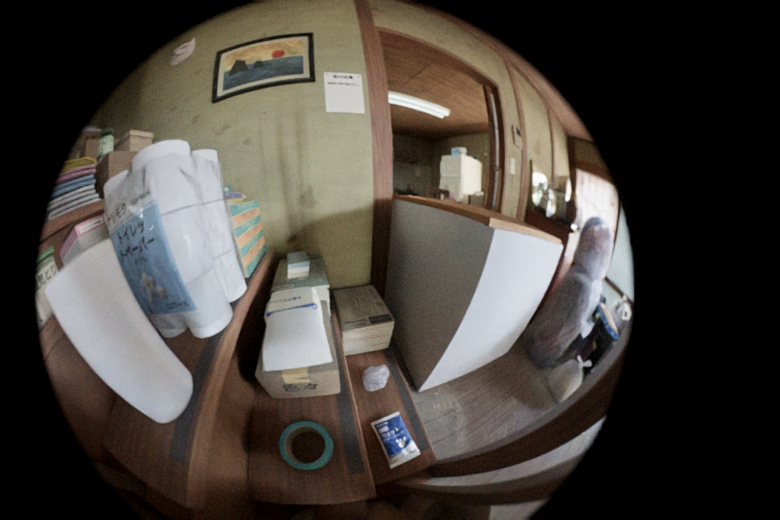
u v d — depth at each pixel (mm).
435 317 563
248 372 360
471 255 362
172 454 84
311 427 262
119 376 69
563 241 464
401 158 3069
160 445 85
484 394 573
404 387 541
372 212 676
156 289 193
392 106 1676
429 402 628
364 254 778
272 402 346
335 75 323
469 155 1934
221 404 220
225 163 474
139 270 168
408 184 3580
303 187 588
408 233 695
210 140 400
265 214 621
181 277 197
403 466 306
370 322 625
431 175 3658
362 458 234
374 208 721
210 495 82
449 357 533
